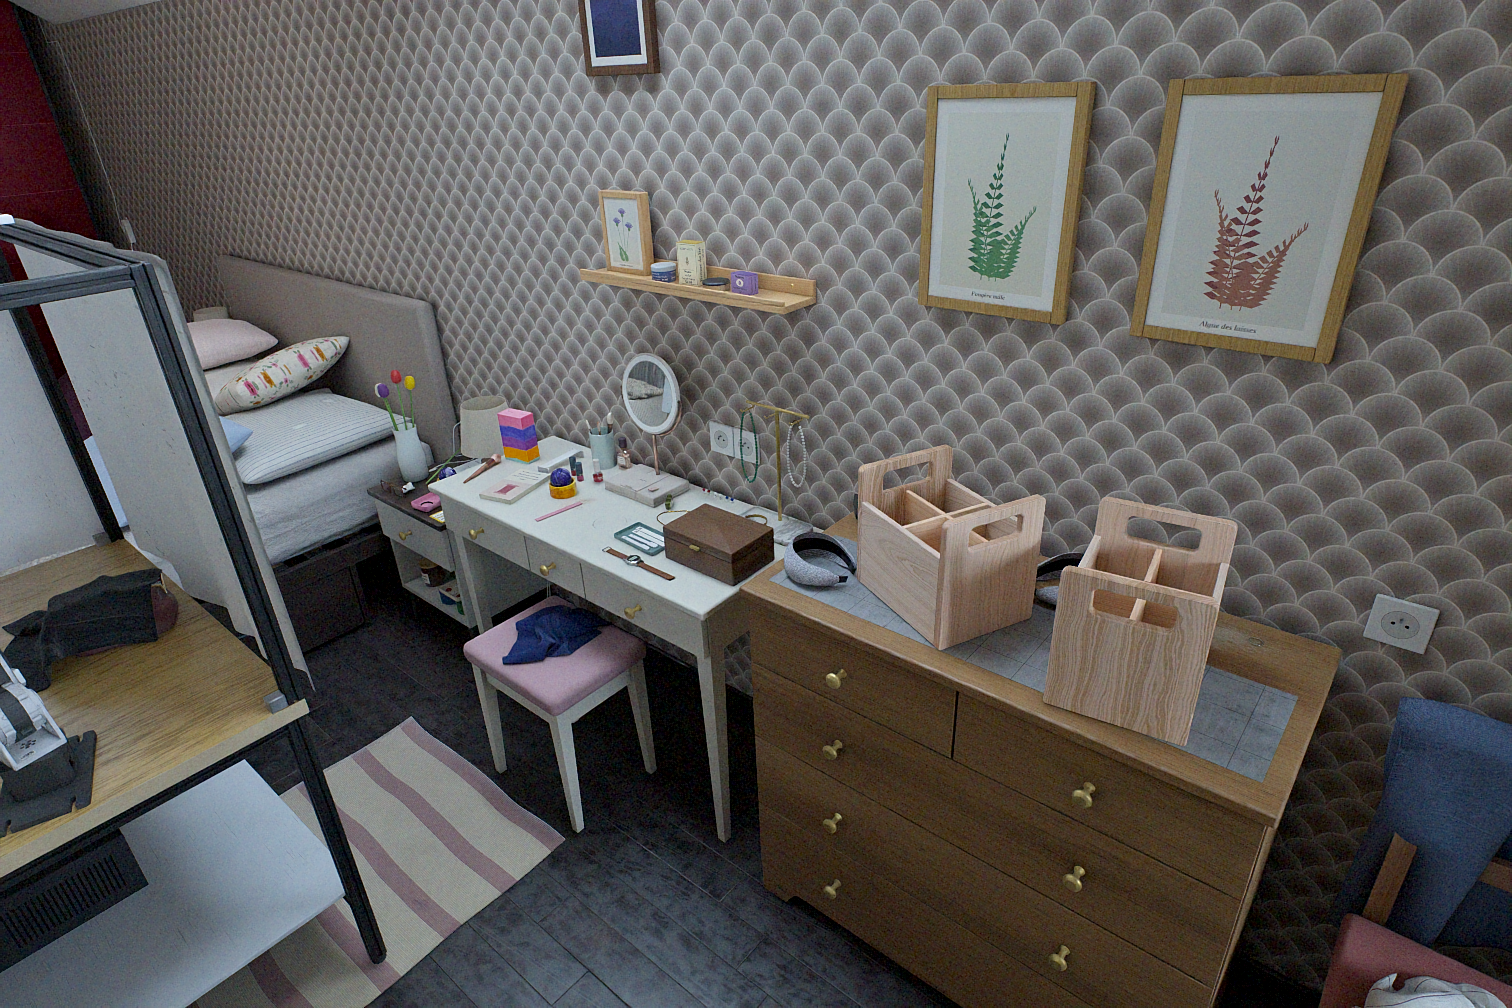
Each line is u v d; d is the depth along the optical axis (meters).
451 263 2.842
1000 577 1.488
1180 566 1.417
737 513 2.250
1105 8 1.349
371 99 2.790
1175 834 1.272
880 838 1.731
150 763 1.498
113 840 1.833
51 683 1.715
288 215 3.500
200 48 3.458
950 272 1.668
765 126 1.842
